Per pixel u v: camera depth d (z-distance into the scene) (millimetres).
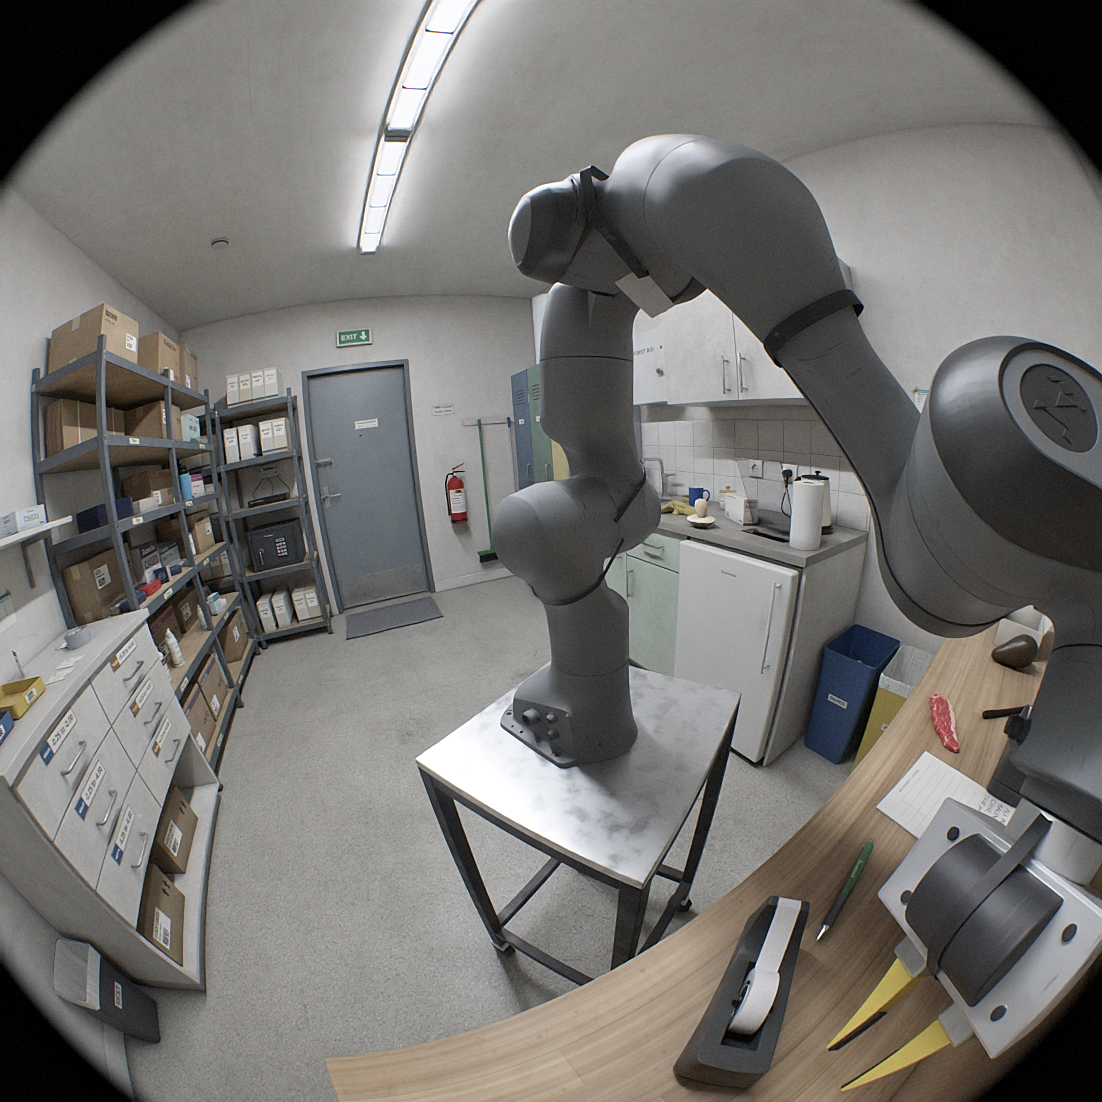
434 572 3672
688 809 460
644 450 2588
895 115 435
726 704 646
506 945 797
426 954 804
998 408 65
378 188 1250
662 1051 150
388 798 1423
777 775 1378
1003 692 412
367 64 483
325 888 977
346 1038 481
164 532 1838
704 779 522
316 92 535
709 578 1506
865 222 921
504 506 435
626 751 569
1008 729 80
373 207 1404
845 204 949
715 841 1147
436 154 1137
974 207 472
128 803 595
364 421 3107
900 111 396
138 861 513
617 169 217
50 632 718
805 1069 95
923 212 679
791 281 176
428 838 1244
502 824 482
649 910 937
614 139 1117
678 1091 111
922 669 1189
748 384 1463
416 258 2226
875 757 401
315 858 1091
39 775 288
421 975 733
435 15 316
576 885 1054
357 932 839
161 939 439
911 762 370
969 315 736
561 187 247
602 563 479
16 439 495
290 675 2338
